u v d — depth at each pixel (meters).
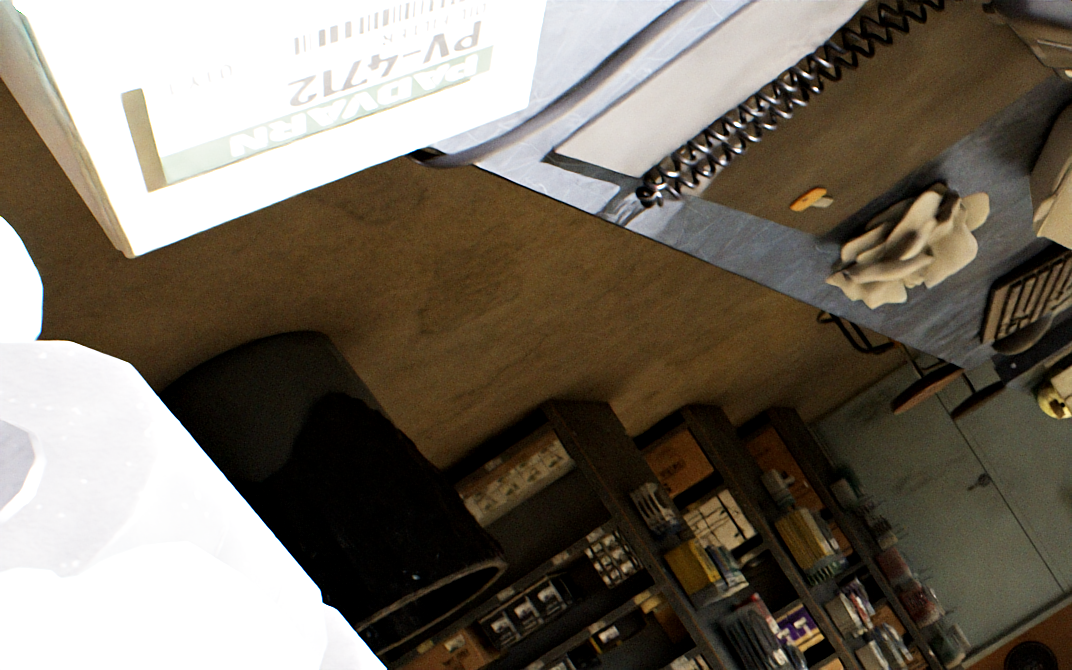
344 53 0.236
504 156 0.574
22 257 0.183
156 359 2.989
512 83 0.283
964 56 0.799
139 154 0.231
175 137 0.230
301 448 3.149
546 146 0.589
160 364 3.022
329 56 0.235
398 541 3.176
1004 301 1.800
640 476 5.622
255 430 3.139
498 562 3.374
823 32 0.643
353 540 3.141
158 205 0.248
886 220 1.042
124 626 0.094
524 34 0.268
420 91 0.263
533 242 3.645
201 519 0.106
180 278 2.726
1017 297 1.781
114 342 2.809
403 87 0.258
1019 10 0.622
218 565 0.103
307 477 3.142
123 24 0.199
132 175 0.235
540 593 5.282
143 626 0.095
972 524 10.136
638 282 4.506
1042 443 10.053
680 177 0.700
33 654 0.091
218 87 0.225
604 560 5.259
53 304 2.540
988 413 10.060
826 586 7.206
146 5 0.199
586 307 4.427
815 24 0.629
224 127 0.236
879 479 10.152
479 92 0.278
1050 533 10.105
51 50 0.196
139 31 0.203
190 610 0.097
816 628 6.846
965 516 10.134
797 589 6.821
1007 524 10.120
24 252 0.186
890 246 1.033
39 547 0.097
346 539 3.136
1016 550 10.132
